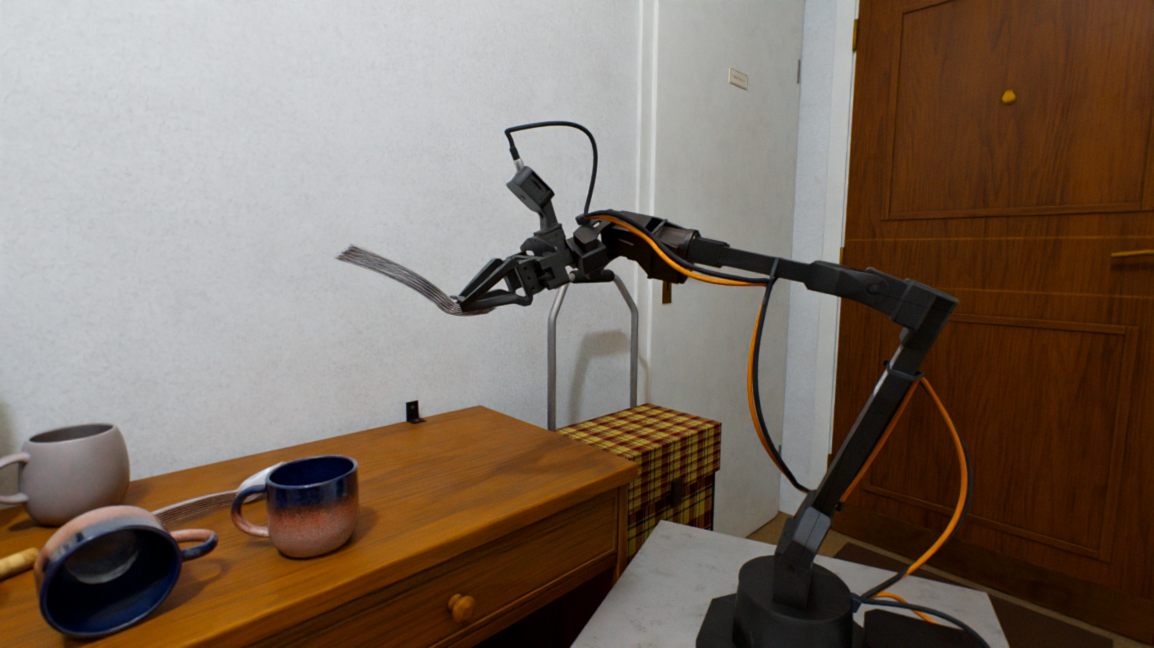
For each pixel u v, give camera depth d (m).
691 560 0.815
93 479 0.614
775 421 2.065
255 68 0.811
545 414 1.277
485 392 1.152
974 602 0.722
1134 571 1.462
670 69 1.449
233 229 0.809
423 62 0.993
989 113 1.616
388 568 0.548
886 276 0.510
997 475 1.665
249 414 0.845
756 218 1.834
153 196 0.741
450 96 1.037
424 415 1.056
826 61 1.953
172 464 0.782
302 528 0.537
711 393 1.730
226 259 0.806
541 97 1.189
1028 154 1.558
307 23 0.855
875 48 1.823
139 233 0.734
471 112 1.071
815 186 2.013
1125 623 1.481
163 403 0.768
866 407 0.567
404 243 0.998
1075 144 1.486
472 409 1.090
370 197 0.947
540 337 1.246
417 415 1.026
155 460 0.768
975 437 1.699
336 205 0.909
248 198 0.819
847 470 0.565
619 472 0.789
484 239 1.118
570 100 1.247
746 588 0.613
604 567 0.808
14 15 0.638
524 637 1.019
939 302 0.510
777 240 1.952
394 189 0.976
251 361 0.841
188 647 0.433
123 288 0.727
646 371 1.507
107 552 0.492
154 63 0.730
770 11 1.782
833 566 0.803
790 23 1.882
